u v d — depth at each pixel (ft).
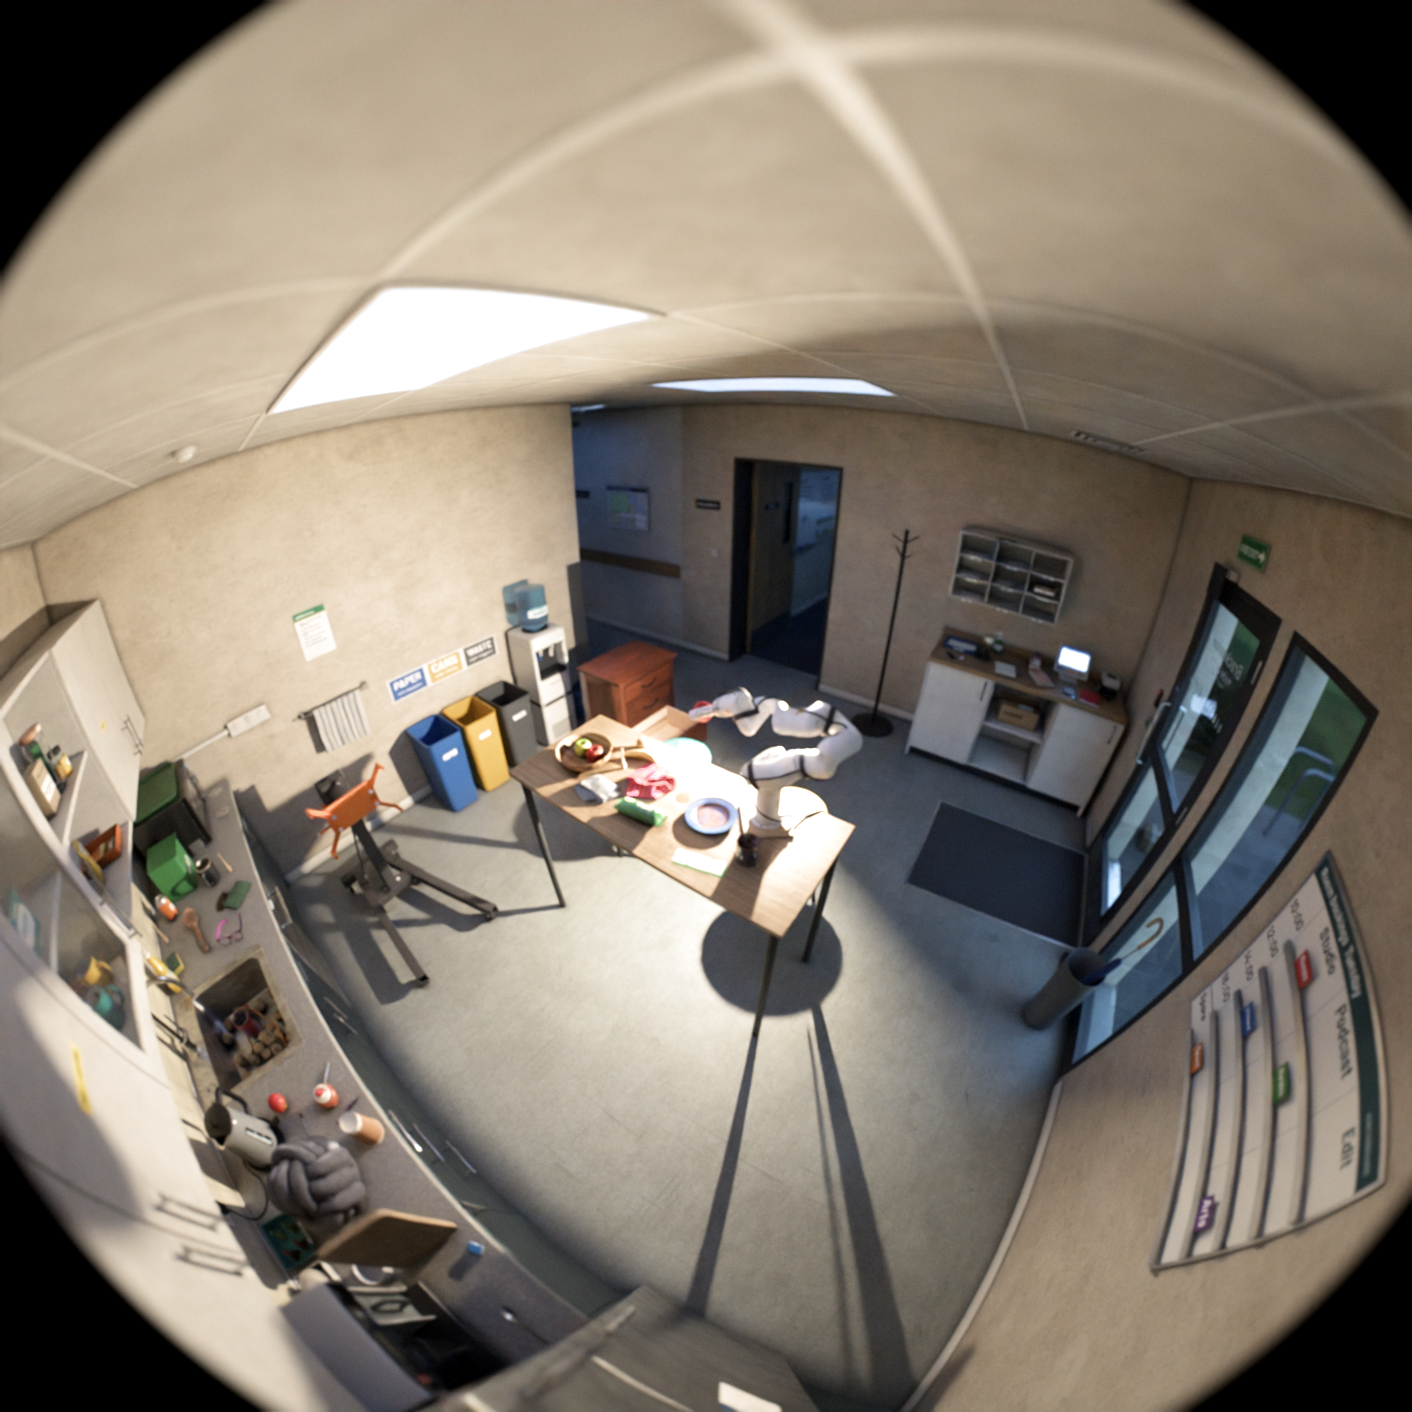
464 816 10.249
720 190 1.015
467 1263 1.842
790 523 17.208
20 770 1.414
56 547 2.466
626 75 0.428
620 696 10.869
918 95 0.435
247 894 4.452
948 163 0.685
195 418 2.094
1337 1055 0.945
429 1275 1.635
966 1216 3.773
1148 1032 3.742
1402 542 1.286
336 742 8.178
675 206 1.129
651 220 1.236
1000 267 1.296
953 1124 5.028
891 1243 3.630
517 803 10.748
